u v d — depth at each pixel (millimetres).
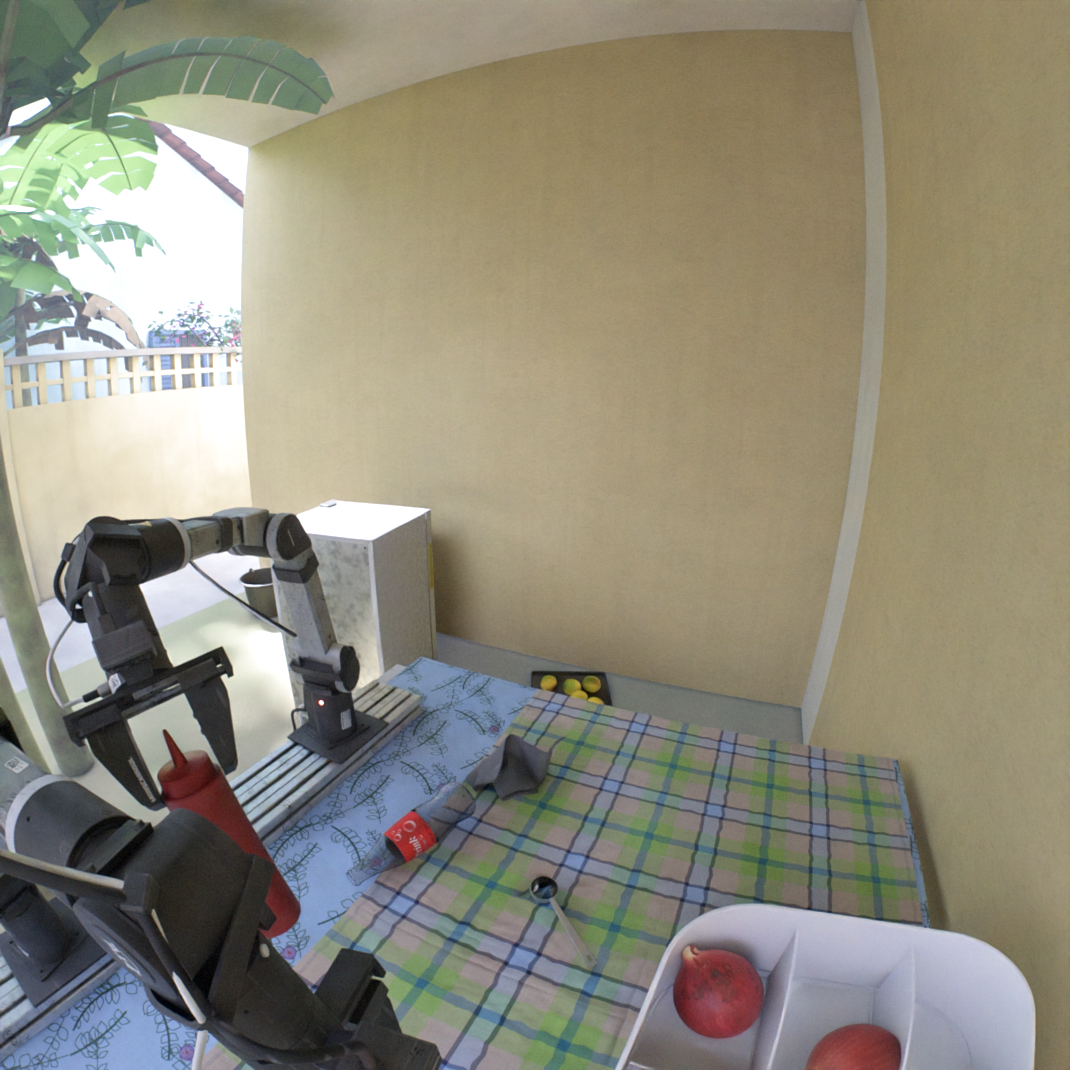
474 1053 389
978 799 535
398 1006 435
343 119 2353
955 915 478
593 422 2288
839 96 1514
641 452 2239
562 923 548
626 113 1859
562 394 2309
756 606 2203
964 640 708
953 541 816
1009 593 580
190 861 170
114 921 130
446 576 2805
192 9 1219
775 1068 261
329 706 801
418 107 2184
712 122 1745
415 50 1846
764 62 1579
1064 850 319
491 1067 374
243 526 567
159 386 3647
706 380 2056
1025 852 385
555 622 2615
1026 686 490
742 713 2208
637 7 1513
